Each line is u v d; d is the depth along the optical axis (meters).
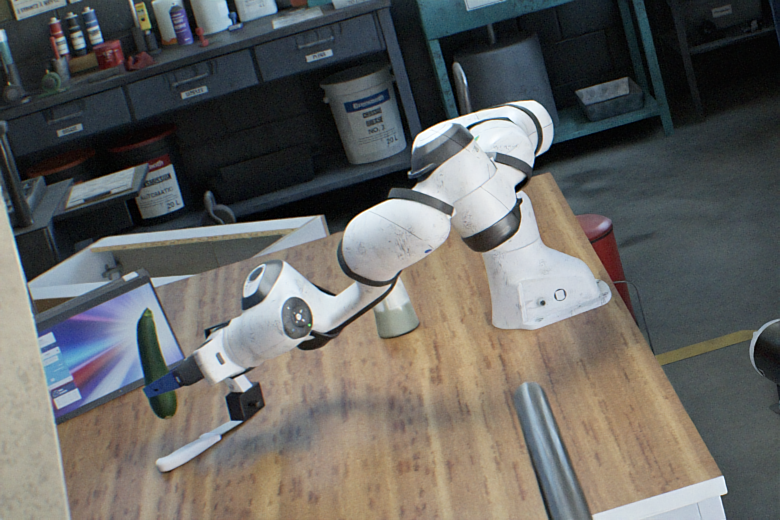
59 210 5.194
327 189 7.486
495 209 2.832
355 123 7.596
